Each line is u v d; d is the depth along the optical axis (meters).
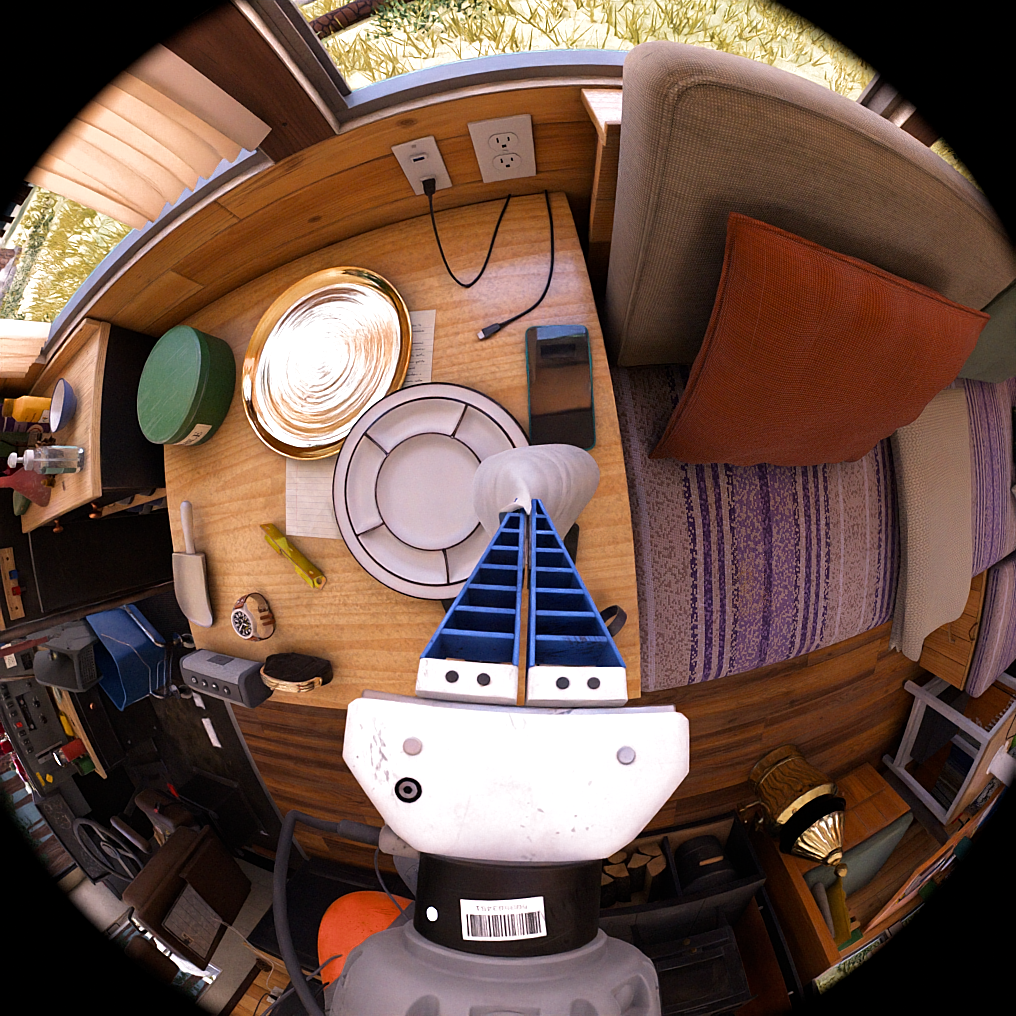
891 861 0.540
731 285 0.252
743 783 1.034
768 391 0.321
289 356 0.490
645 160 0.199
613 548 0.456
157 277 0.374
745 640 0.577
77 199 0.118
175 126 0.135
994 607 0.462
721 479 0.565
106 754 0.934
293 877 1.092
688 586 0.586
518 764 0.102
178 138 0.149
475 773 0.100
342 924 0.266
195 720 1.332
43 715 0.736
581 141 0.323
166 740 1.406
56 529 0.535
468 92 0.239
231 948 0.623
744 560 0.567
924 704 0.762
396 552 0.478
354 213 0.417
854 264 0.189
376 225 0.458
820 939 0.293
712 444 0.445
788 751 0.965
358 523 0.474
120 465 0.464
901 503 0.494
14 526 0.474
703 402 0.395
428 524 0.468
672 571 0.588
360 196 0.384
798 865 0.662
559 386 0.439
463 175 0.381
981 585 0.546
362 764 0.101
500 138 0.311
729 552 0.570
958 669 0.600
